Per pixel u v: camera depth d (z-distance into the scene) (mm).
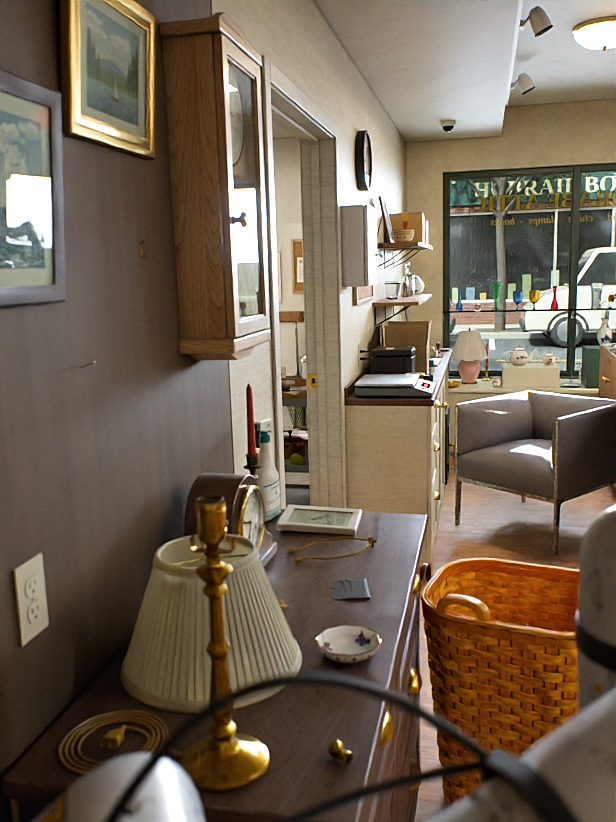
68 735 1118
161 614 1217
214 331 1639
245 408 2143
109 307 1346
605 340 5855
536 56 4650
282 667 1252
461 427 4416
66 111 1181
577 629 627
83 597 1269
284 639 1278
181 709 1175
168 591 1217
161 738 1110
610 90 5647
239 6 2052
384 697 381
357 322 4028
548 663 1884
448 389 6062
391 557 1773
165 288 1581
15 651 1085
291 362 6871
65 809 444
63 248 1156
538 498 4074
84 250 1259
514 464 4173
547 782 376
